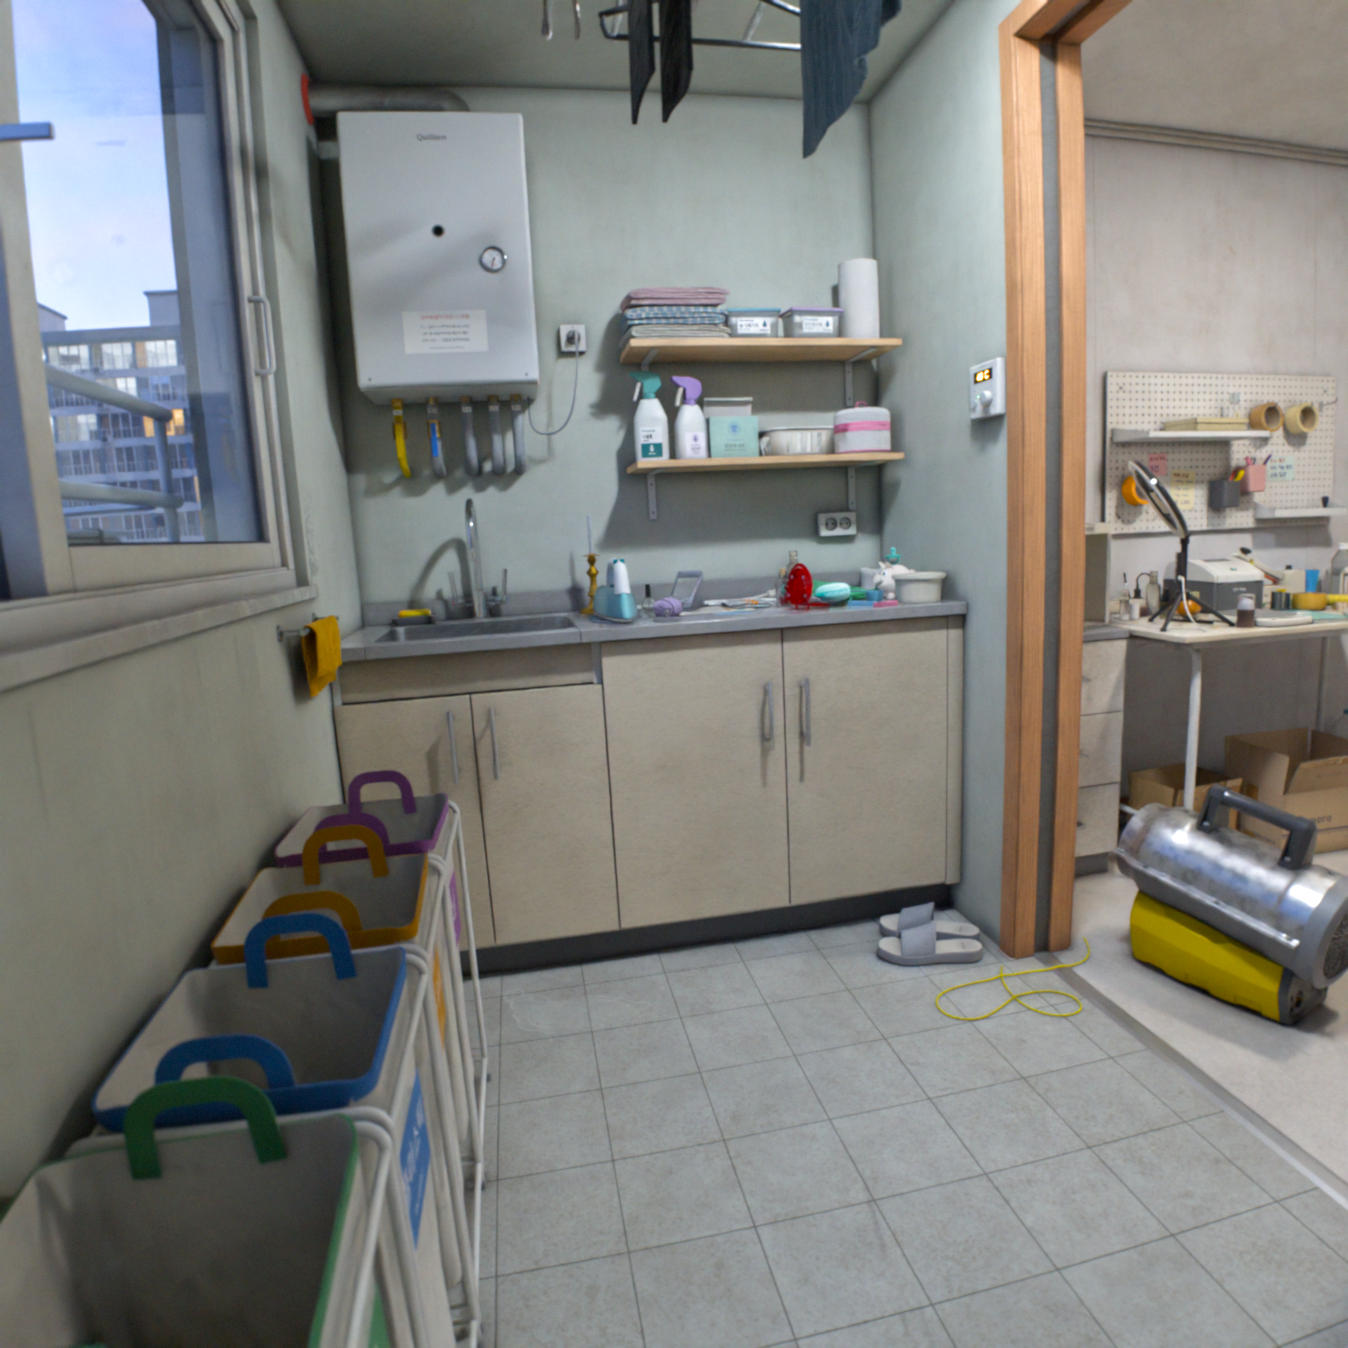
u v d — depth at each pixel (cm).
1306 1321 99.5
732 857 207.4
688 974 200.9
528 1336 107.3
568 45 196.6
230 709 120.2
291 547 169.8
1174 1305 104.6
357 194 189.7
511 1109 154.6
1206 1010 170.8
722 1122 148.5
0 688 64.0
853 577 253.5
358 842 150.5
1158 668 282.1
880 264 236.7
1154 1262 111.7
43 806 70.5
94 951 76.4
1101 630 228.6
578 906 201.5
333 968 93.0
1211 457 271.4
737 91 223.5
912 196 214.3
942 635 209.2
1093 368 260.1
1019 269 171.7
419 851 127.5
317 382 192.9
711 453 226.2
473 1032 180.5
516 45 195.1
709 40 124.3
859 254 239.9
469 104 213.4
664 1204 129.9
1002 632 193.0
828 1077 159.4
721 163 228.4
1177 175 255.7
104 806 81.3
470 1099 131.6
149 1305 63.7
